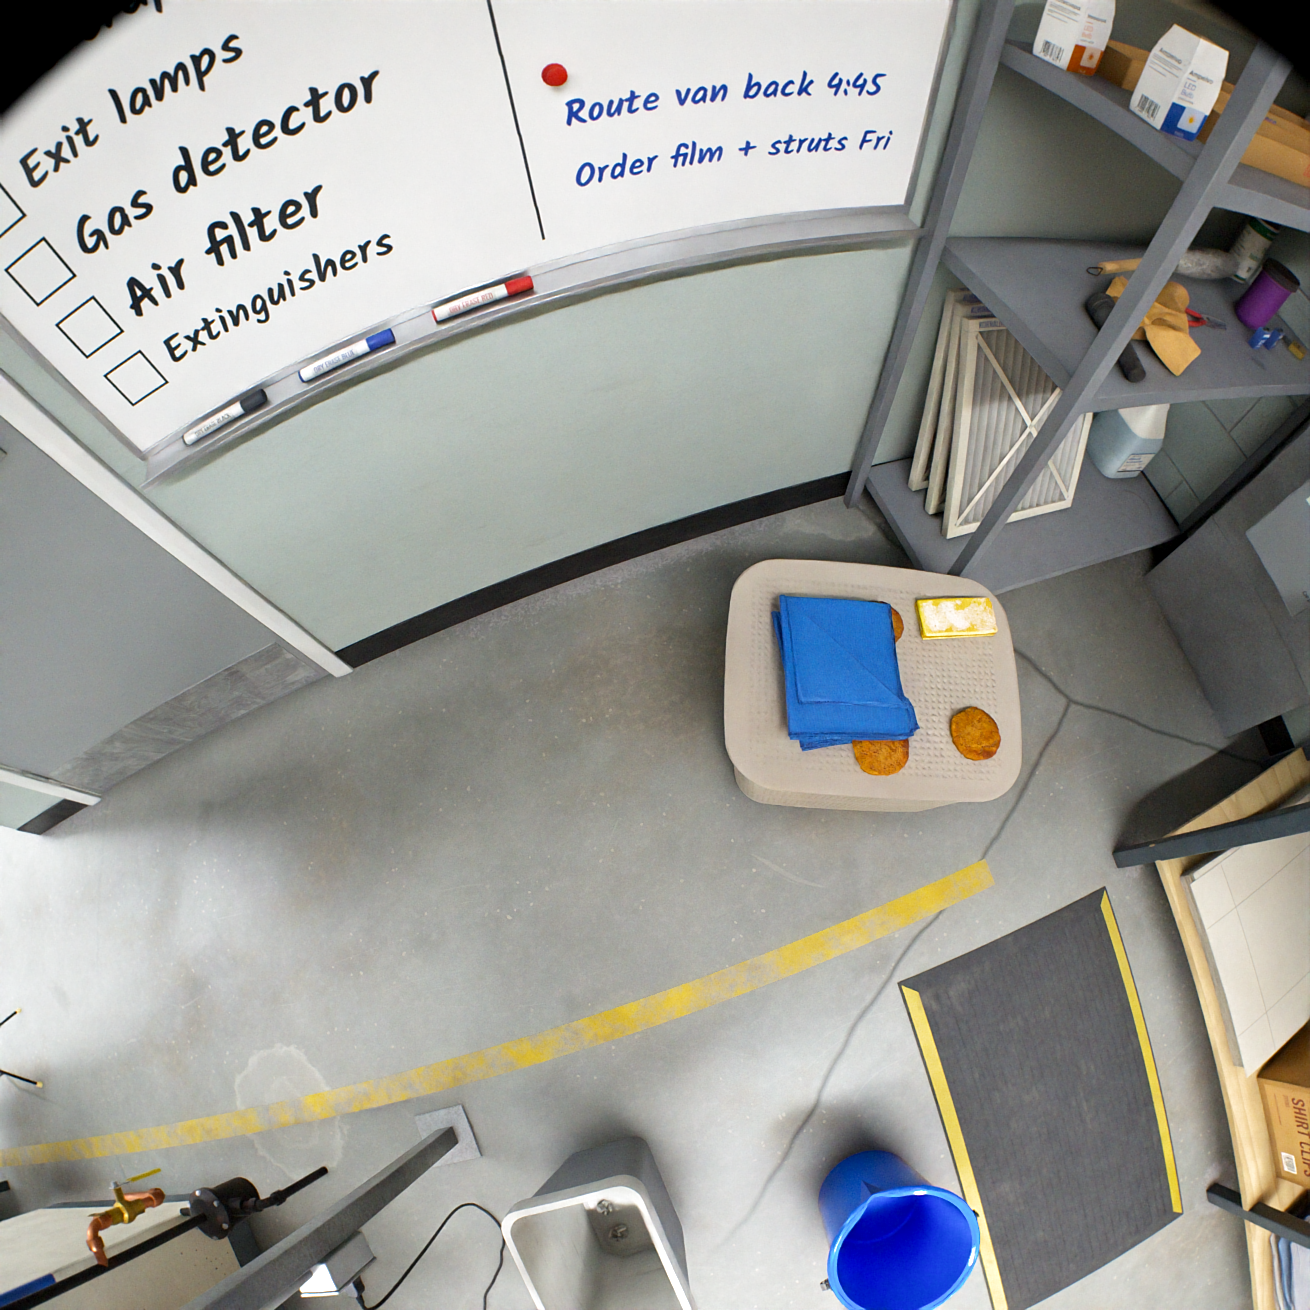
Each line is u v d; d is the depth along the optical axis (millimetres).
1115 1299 955
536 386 853
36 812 1238
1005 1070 1113
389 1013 1203
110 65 184
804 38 397
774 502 1383
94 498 639
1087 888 1198
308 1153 1129
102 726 1111
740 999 1187
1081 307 678
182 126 284
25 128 181
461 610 1354
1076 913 1182
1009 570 1248
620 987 1202
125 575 800
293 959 1235
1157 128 310
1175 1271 952
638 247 653
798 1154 1107
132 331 456
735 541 1419
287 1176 1115
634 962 1212
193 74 241
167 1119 1144
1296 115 351
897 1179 921
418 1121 1141
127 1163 1111
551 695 1348
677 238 654
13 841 1338
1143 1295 947
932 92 471
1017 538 1267
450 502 1027
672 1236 929
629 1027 1182
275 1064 1179
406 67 337
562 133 470
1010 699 984
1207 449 1103
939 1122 1105
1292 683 996
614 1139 1130
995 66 409
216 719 1324
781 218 655
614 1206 1091
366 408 761
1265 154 290
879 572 1046
